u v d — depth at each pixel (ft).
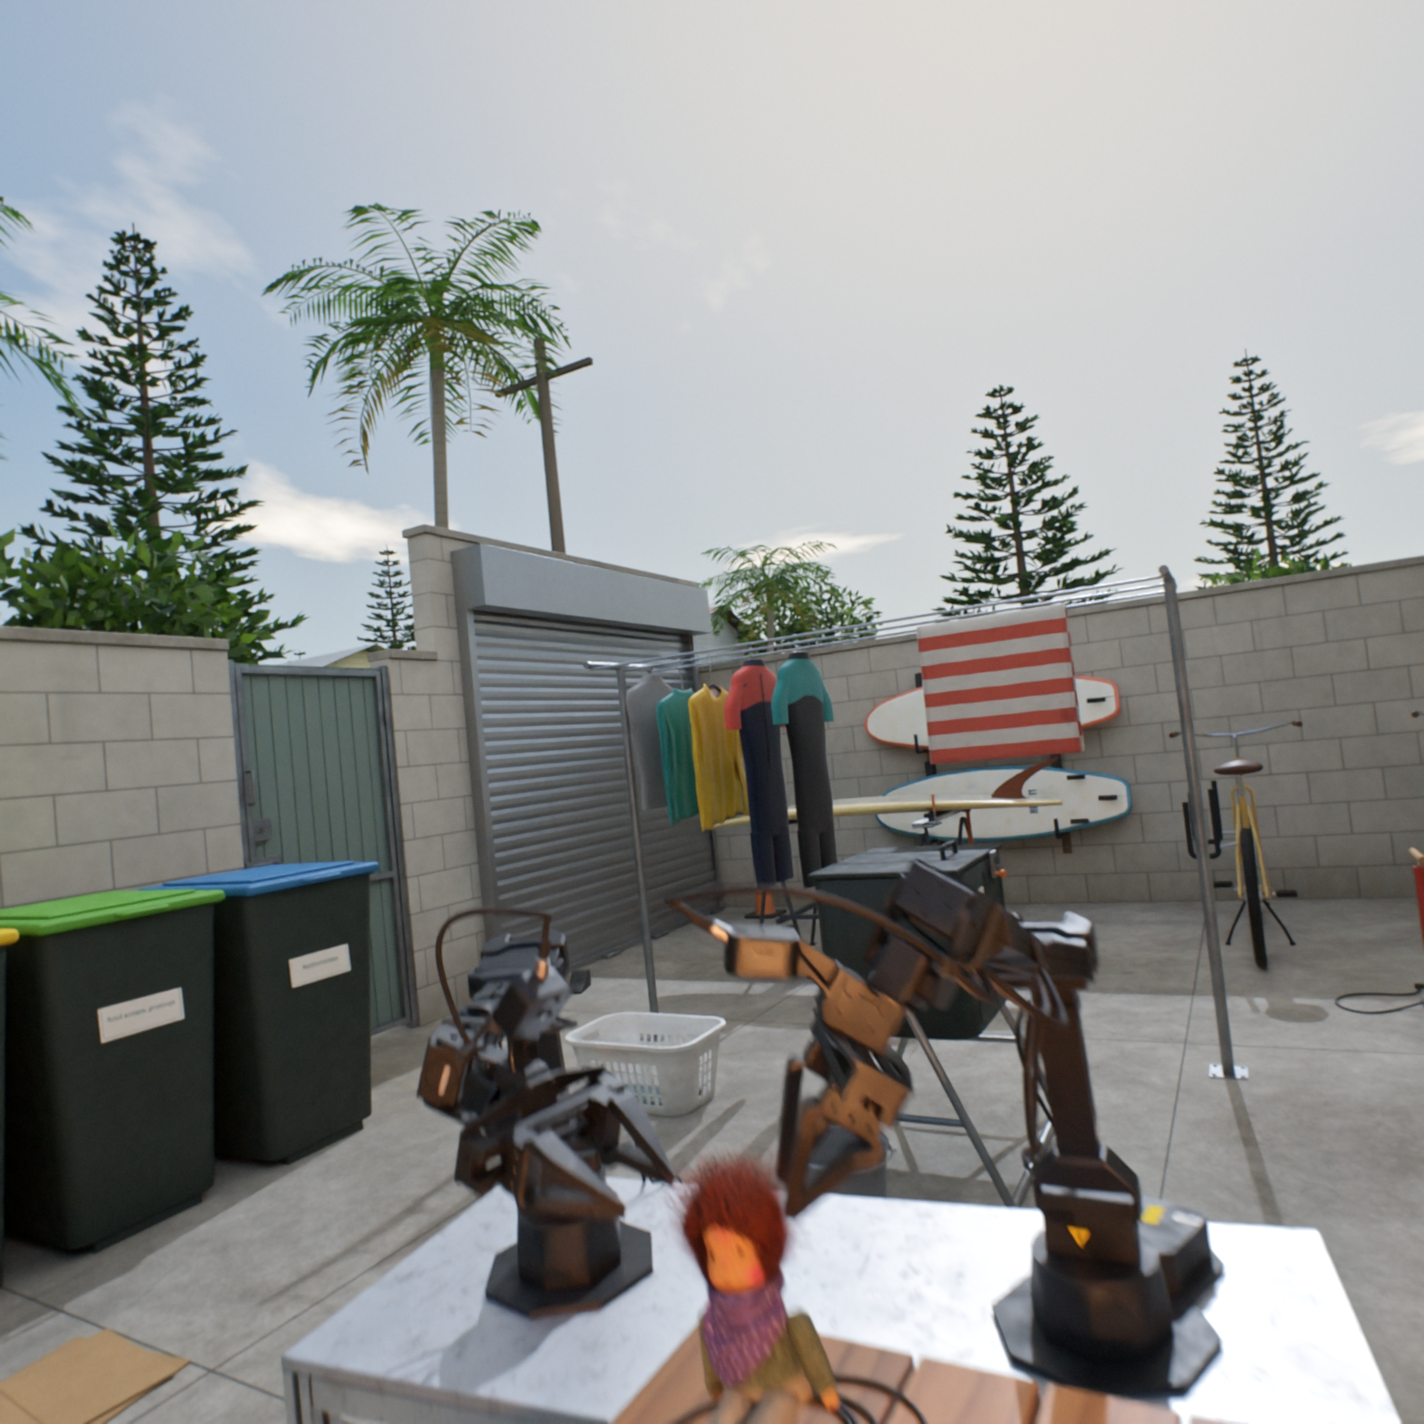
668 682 25.024
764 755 13.526
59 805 11.971
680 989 17.459
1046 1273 3.081
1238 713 20.083
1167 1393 2.806
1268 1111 9.705
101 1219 9.202
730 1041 14.012
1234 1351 2.962
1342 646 19.158
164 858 13.065
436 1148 11.031
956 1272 3.574
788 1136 2.101
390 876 16.533
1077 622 21.650
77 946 9.177
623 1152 2.320
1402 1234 7.252
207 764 13.767
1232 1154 8.867
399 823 16.820
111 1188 9.303
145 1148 9.617
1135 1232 3.061
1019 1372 2.978
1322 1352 2.910
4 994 8.584
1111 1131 9.646
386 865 16.606
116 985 9.474
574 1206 2.083
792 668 13.006
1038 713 12.533
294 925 11.183
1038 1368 2.955
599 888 21.242
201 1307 7.996
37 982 8.973
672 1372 2.734
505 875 18.697
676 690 14.167
